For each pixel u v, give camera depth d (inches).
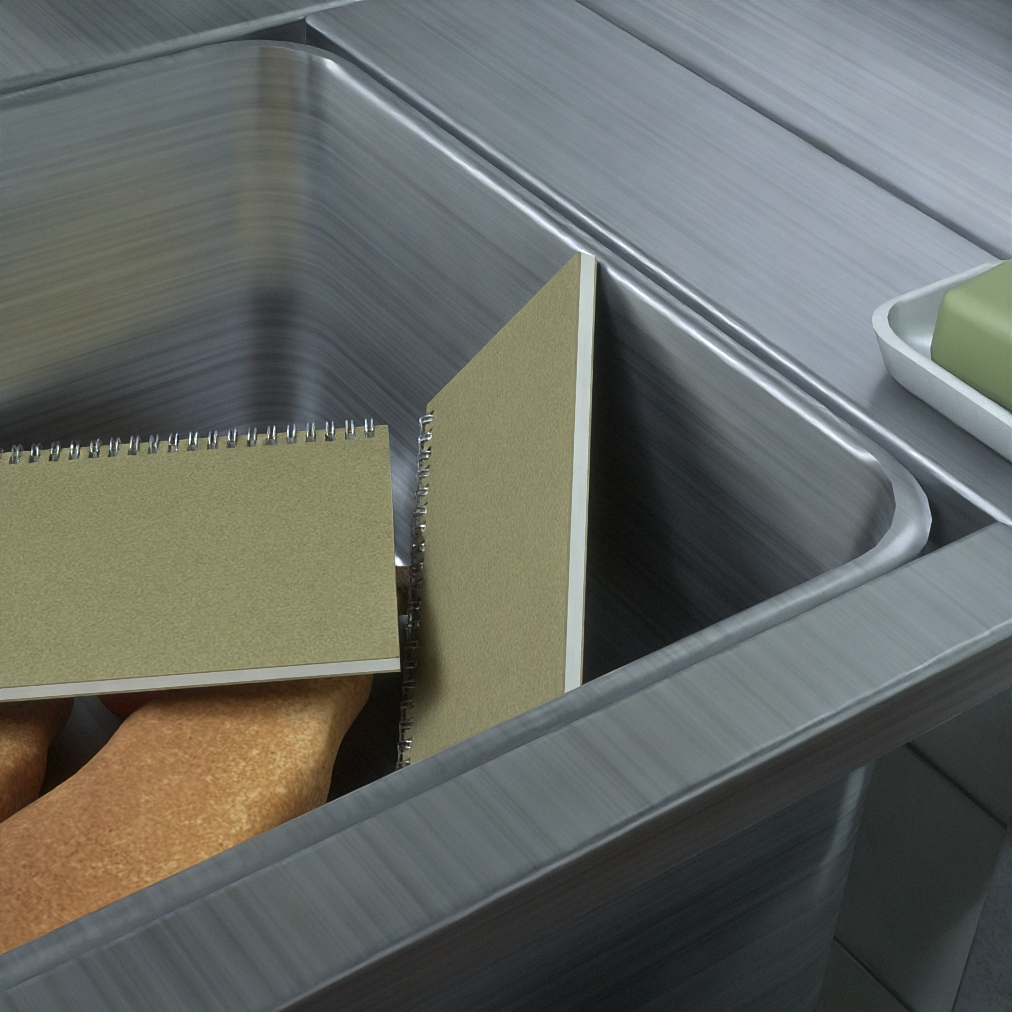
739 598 28.81
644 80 33.42
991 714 33.79
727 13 32.72
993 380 25.51
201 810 28.99
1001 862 31.08
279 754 30.06
